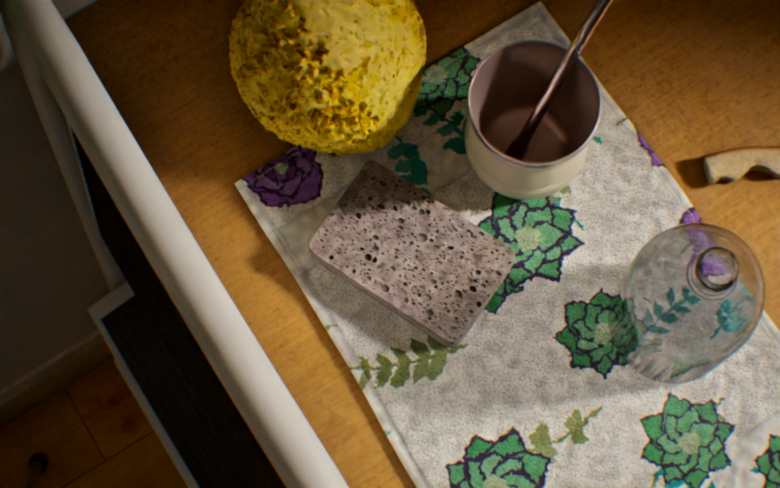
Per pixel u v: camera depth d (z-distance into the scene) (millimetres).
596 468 761
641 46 839
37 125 961
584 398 773
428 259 777
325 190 811
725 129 823
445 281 773
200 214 813
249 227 810
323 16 723
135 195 604
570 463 762
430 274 775
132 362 1148
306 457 570
